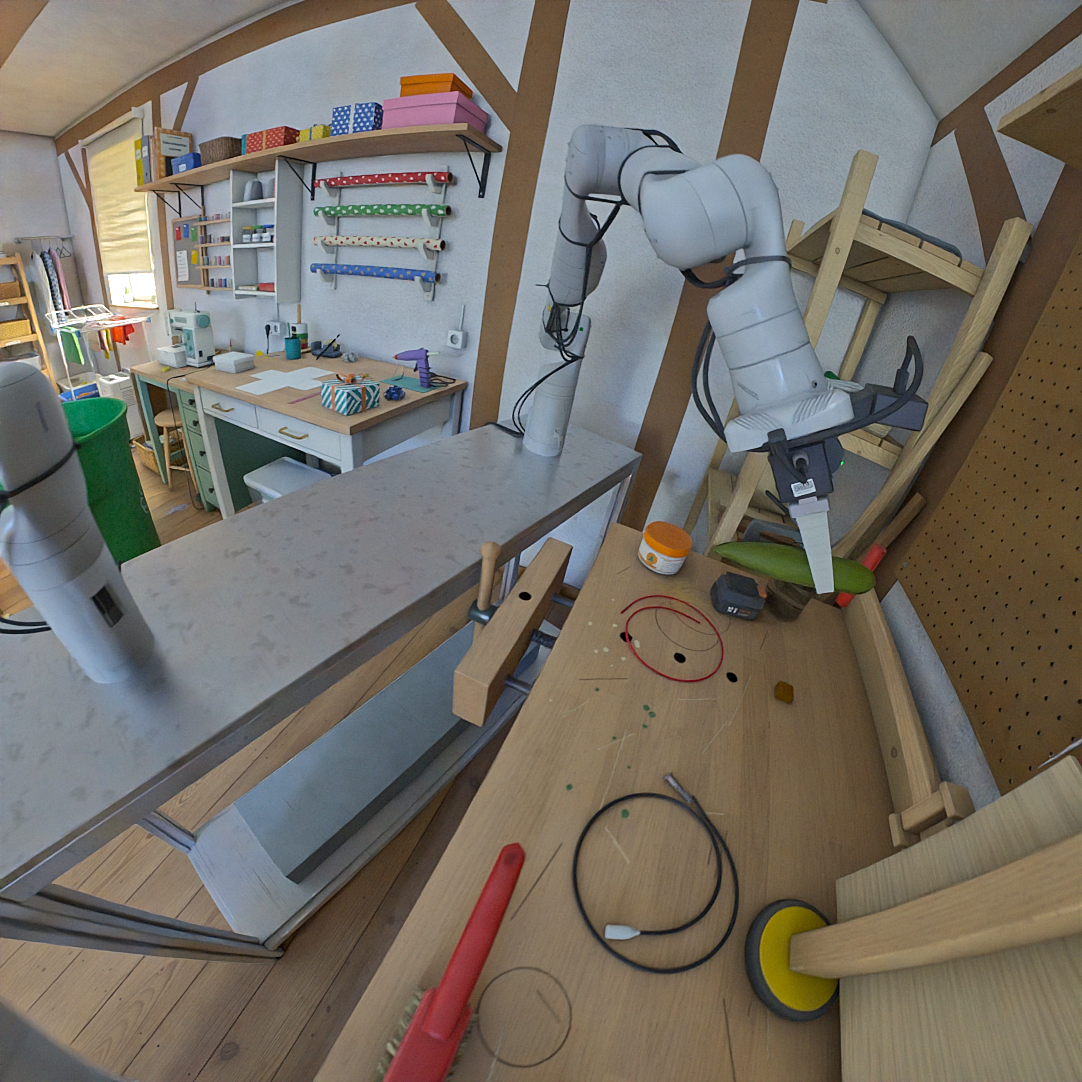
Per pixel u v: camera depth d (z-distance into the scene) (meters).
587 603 0.621
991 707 0.304
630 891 0.301
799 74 0.683
